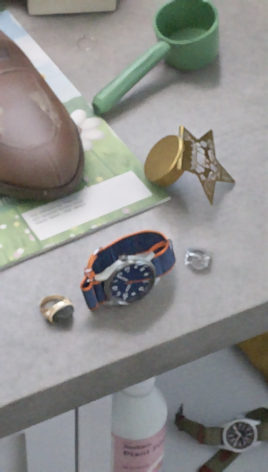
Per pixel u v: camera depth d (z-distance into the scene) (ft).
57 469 3.030
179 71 3.394
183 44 3.283
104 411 2.942
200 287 2.813
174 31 3.467
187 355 2.784
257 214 2.994
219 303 2.780
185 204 3.010
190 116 3.255
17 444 2.901
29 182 2.919
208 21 3.418
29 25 3.524
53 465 3.006
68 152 2.959
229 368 4.306
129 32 3.517
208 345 2.799
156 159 3.011
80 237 2.916
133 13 3.585
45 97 3.060
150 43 3.482
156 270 2.757
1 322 2.717
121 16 3.572
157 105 3.283
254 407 4.188
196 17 3.436
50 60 3.388
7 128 2.968
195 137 3.018
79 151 3.047
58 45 3.460
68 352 2.662
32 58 3.392
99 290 2.715
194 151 3.154
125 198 3.000
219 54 3.456
